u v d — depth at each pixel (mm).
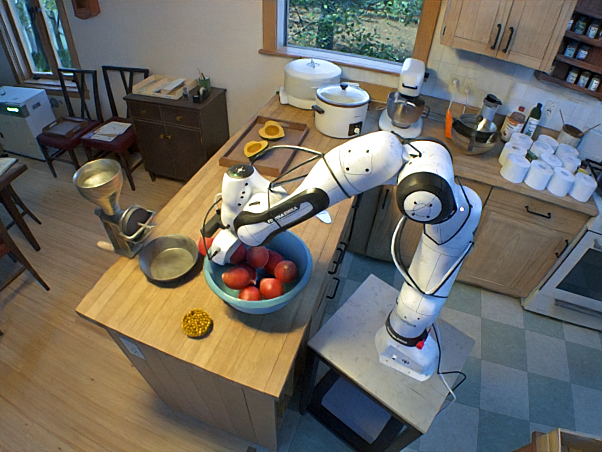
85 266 2240
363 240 2263
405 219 734
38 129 2937
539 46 1370
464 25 1443
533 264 1894
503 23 1363
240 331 987
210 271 995
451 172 633
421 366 1004
